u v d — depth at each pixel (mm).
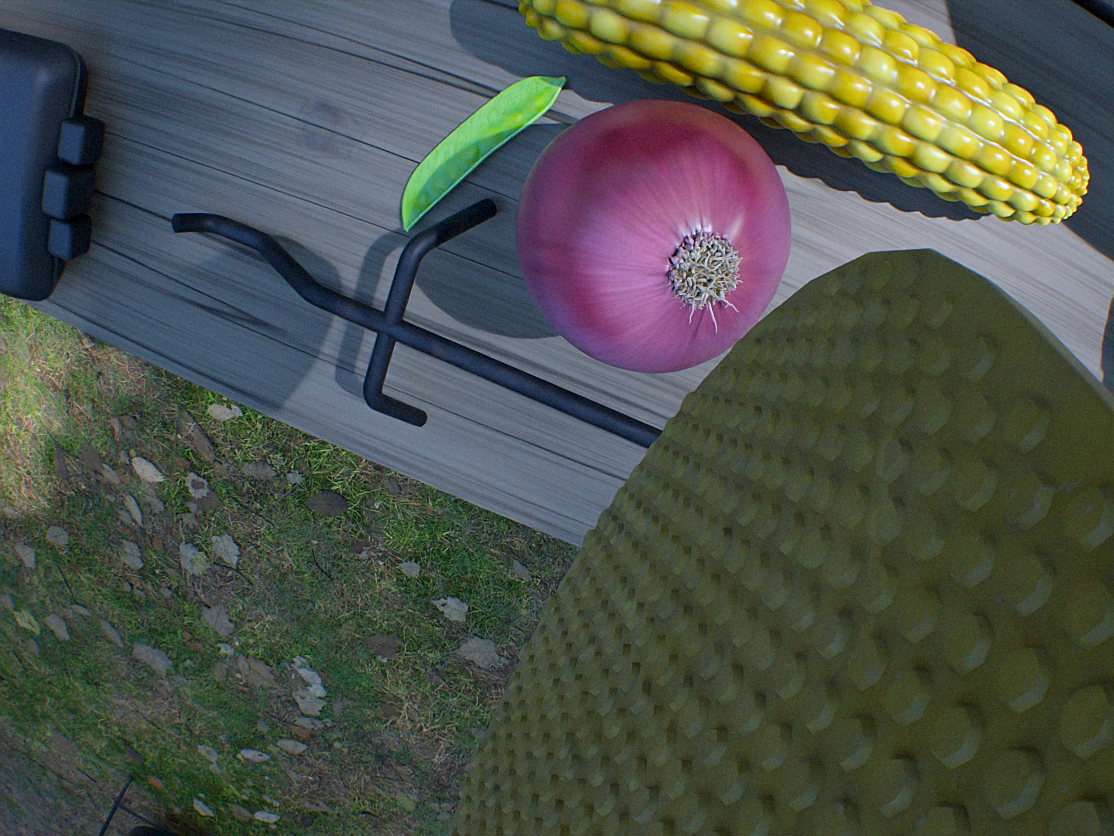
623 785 60
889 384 55
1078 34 215
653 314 196
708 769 51
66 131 271
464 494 333
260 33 267
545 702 92
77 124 270
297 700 1572
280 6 261
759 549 62
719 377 93
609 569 94
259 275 308
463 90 264
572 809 68
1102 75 218
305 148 283
